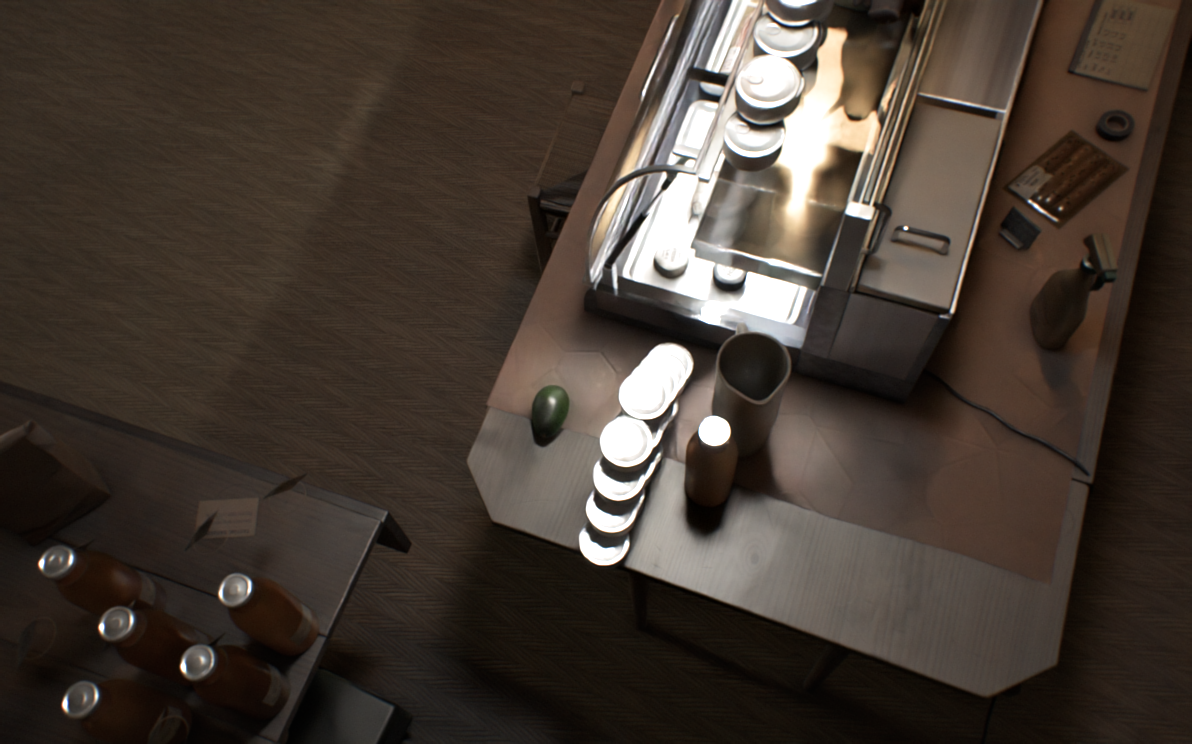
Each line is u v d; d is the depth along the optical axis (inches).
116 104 129.17
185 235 120.72
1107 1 89.61
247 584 60.55
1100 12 89.20
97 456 76.88
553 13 131.15
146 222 121.77
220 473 75.70
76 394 113.05
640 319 78.60
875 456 74.69
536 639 99.02
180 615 71.60
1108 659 95.42
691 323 76.26
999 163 81.94
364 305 115.45
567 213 98.05
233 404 111.38
